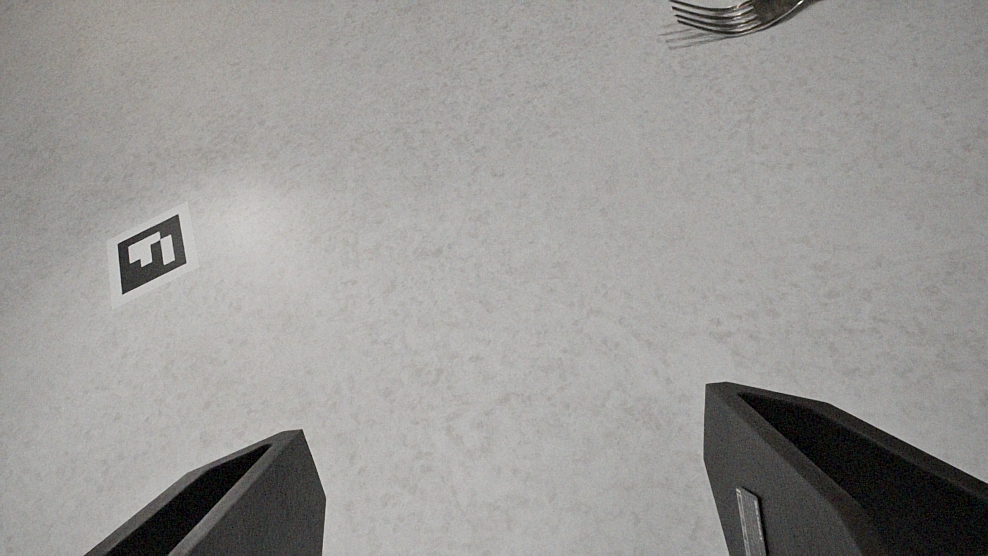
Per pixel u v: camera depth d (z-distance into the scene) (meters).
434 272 0.367
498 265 0.359
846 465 0.081
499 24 0.455
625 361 0.314
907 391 0.277
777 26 0.393
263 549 0.081
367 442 0.327
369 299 0.369
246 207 0.429
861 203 0.324
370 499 0.312
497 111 0.415
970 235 0.303
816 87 0.364
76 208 0.472
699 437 0.289
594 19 0.434
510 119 0.409
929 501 0.073
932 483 0.072
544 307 0.339
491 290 0.352
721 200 0.344
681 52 0.401
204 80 0.509
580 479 0.293
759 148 0.354
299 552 0.092
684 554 0.268
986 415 0.266
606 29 0.427
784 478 0.069
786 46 0.383
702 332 0.312
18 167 0.514
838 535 0.058
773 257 0.322
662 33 0.413
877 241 0.312
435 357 0.341
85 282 0.432
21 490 0.364
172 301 0.405
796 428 0.085
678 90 0.387
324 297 0.378
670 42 0.408
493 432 0.313
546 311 0.338
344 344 0.359
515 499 0.296
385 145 0.425
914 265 0.302
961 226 0.306
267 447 0.095
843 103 0.355
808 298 0.307
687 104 0.381
